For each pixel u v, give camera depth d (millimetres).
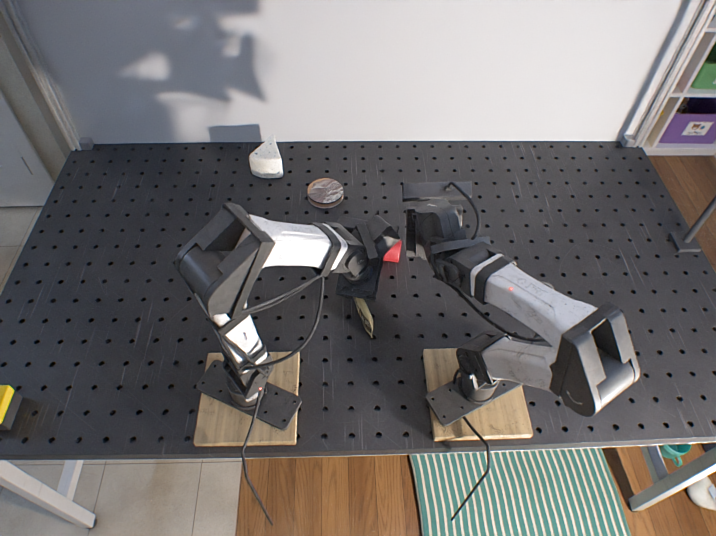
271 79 1339
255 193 1361
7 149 2021
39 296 1140
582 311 663
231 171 1414
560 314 665
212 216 1305
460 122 1466
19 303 1127
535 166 1451
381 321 1117
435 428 951
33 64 1252
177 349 1064
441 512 1503
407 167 1437
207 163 1433
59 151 2042
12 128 1926
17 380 1011
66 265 1205
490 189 1387
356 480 1572
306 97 1386
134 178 1390
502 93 1394
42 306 1124
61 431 949
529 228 1300
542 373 739
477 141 1517
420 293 1166
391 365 1051
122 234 1262
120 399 992
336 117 1440
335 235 814
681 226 1315
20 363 1035
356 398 1005
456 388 992
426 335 1097
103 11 1182
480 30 1252
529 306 701
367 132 1483
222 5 1183
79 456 930
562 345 639
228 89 1358
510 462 1605
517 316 736
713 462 1165
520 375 796
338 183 1362
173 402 991
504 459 1610
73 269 1190
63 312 1115
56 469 1569
